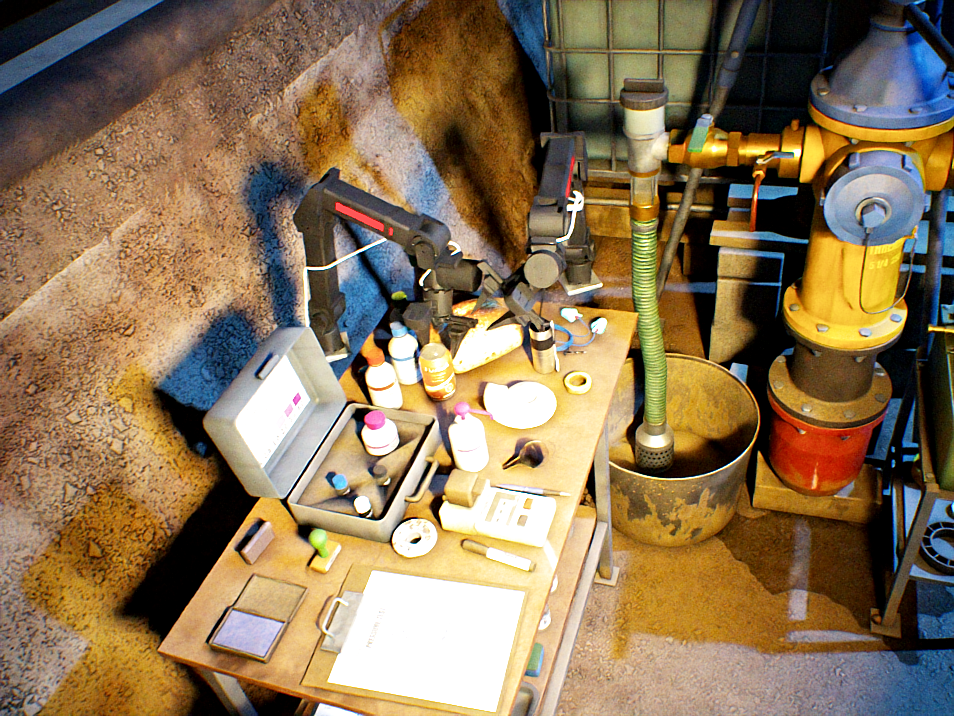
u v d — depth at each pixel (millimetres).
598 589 2239
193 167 2149
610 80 2861
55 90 1782
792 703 1947
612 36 2763
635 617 2162
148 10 2150
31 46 2028
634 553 2313
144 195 2004
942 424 1774
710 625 2121
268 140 2415
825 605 2129
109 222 1919
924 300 2177
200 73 2181
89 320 1898
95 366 1933
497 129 3658
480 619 1335
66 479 1861
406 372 1770
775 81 2709
